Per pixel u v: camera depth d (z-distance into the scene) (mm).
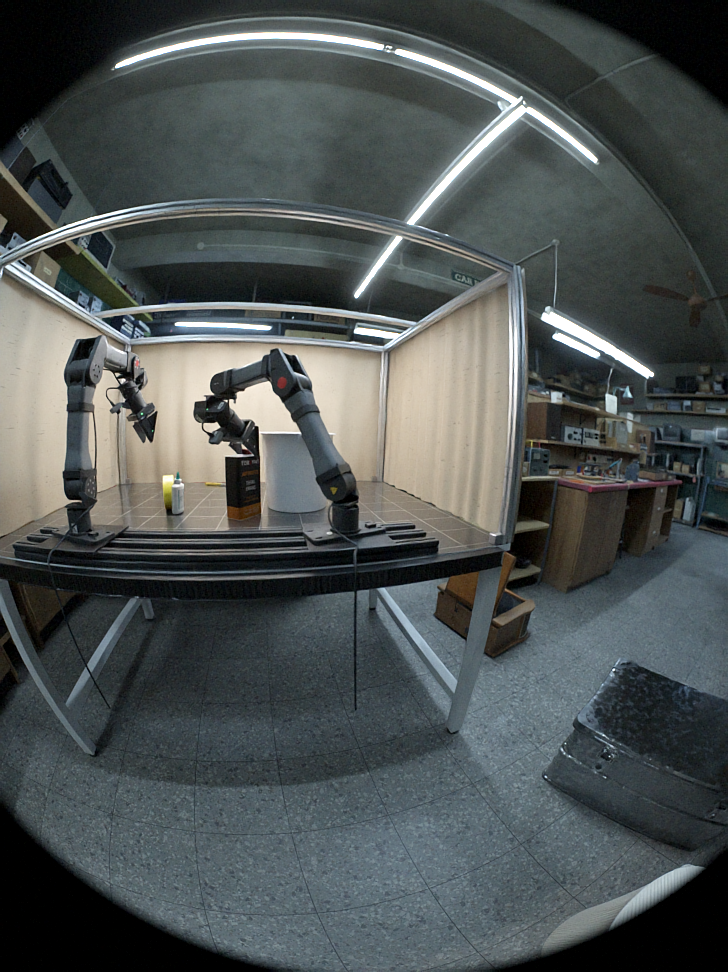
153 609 1417
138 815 272
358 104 788
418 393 1302
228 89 480
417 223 2065
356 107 812
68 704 417
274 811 490
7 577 280
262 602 1750
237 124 792
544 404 2157
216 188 1365
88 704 593
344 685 1134
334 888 244
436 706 1022
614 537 2055
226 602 1680
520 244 2140
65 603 1025
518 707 968
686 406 3649
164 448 1292
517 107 484
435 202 1749
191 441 1345
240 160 1135
